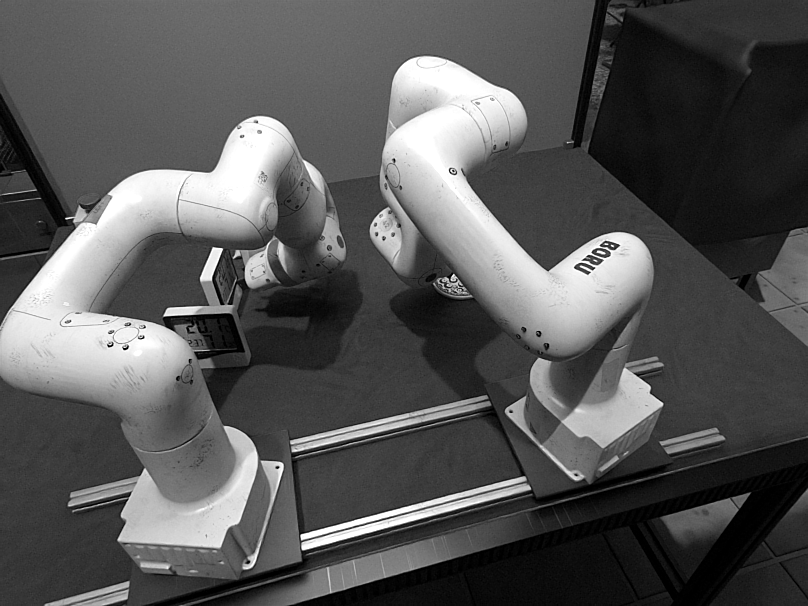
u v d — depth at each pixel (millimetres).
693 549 1517
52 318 471
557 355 485
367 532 619
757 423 737
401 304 939
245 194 562
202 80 1061
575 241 1060
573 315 468
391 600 1441
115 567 622
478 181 1247
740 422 739
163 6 971
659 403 640
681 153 1681
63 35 963
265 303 953
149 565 568
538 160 1312
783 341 846
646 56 1733
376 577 605
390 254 753
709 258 1909
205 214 563
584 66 1238
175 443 496
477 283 495
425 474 694
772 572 1468
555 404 644
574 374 610
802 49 1450
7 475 715
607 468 637
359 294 963
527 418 698
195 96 1076
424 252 699
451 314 916
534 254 1033
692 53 1558
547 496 642
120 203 566
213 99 1088
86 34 969
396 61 1129
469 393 789
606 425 620
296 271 818
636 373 785
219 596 599
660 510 689
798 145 1631
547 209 1149
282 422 762
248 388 810
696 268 986
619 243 525
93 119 1058
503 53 1176
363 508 663
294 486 659
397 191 519
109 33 977
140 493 576
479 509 650
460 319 906
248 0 996
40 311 478
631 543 1534
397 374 821
